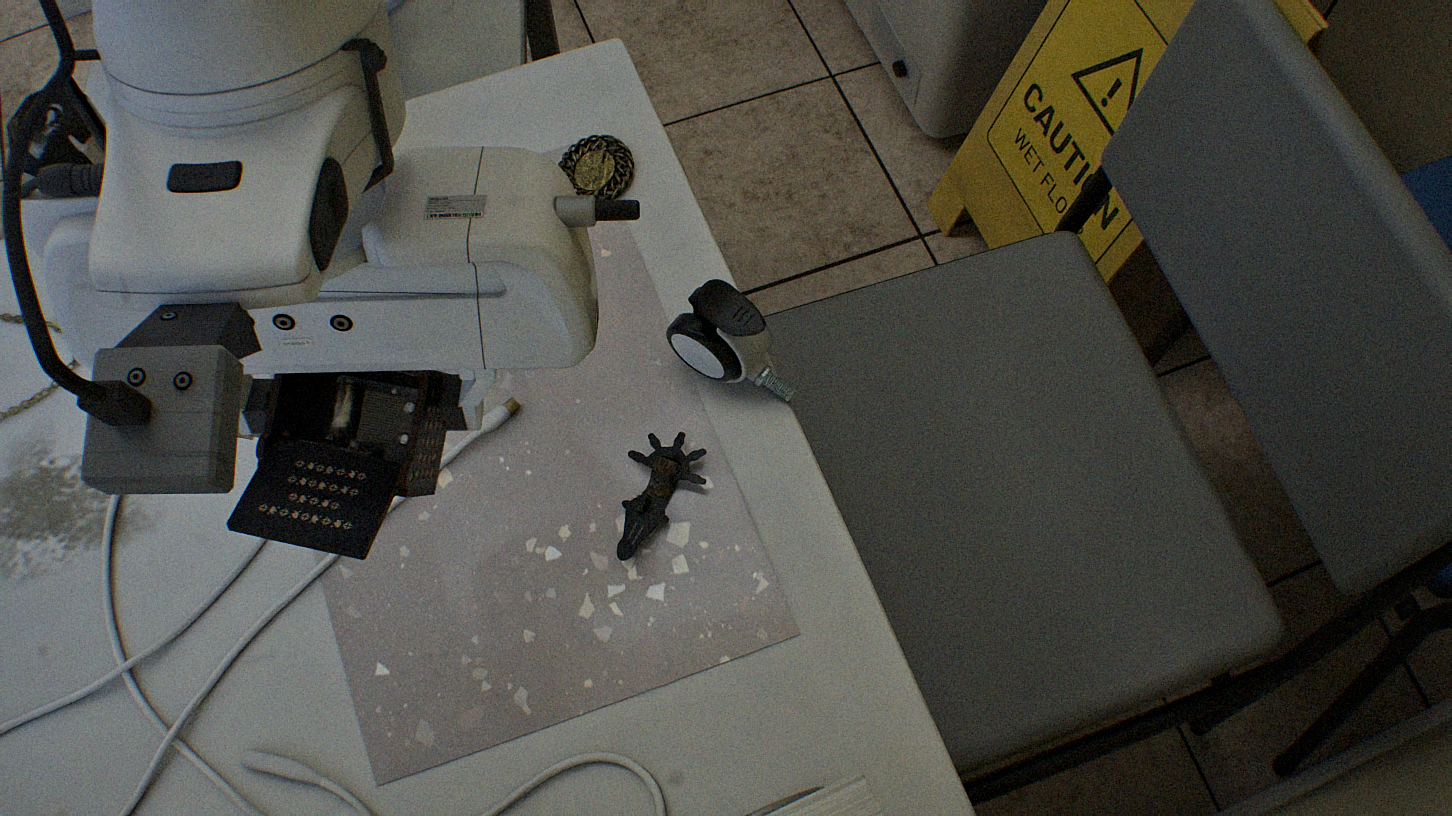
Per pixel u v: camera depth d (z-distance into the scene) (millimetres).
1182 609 992
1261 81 834
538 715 683
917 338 1103
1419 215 749
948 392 1080
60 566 722
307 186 329
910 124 1778
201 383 296
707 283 713
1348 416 831
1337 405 840
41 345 252
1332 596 1465
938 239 1691
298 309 426
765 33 1855
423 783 667
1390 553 819
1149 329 1629
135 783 665
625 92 874
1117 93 1322
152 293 323
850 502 1036
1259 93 839
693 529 730
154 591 715
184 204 325
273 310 425
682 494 740
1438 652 1431
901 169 1743
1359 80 1579
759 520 733
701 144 1764
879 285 1131
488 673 693
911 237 1694
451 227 397
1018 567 1010
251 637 700
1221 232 917
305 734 679
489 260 400
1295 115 811
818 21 1866
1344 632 932
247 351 331
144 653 690
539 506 737
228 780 667
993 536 1022
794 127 1776
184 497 741
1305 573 1479
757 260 1678
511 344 443
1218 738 1393
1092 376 1085
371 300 424
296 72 332
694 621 706
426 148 426
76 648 699
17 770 667
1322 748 1384
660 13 1875
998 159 1542
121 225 323
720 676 693
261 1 314
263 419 484
